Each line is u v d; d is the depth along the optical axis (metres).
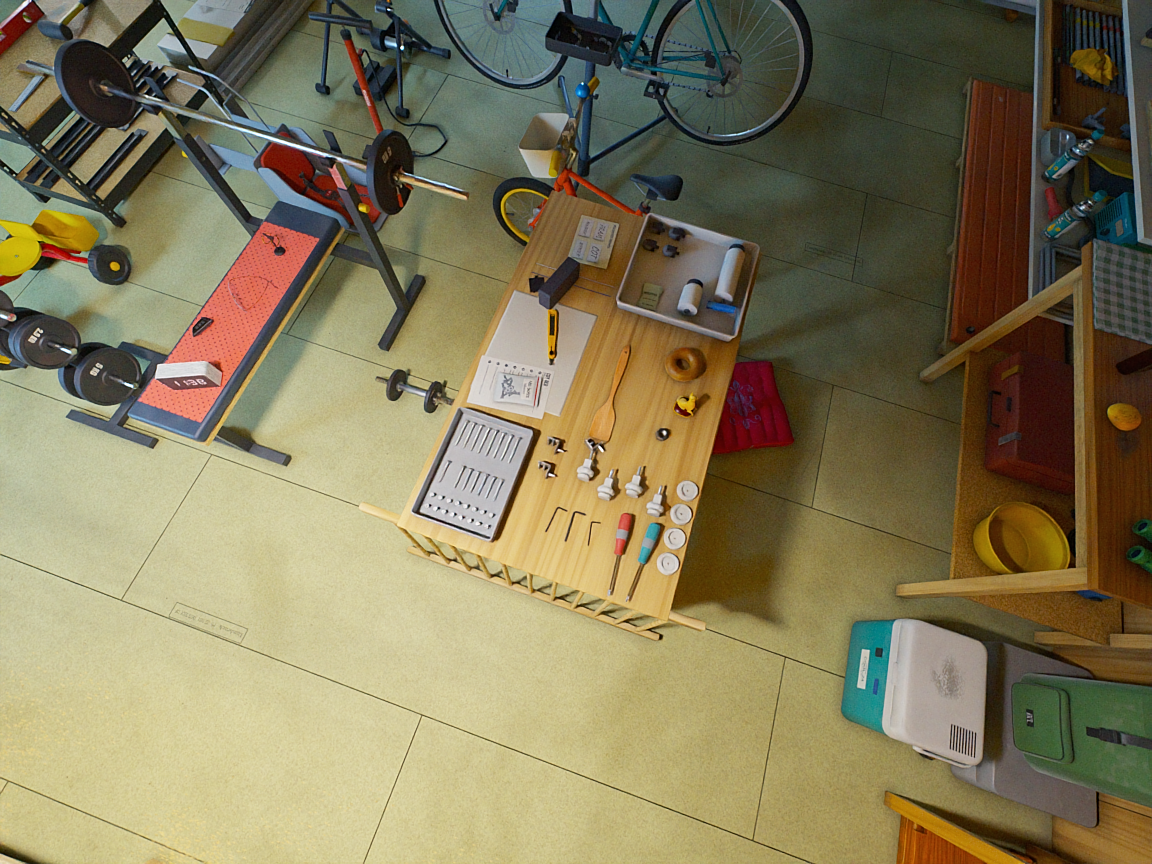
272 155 2.246
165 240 2.347
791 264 2.455
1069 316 1.867
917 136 2.787
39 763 1.645
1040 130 2.212
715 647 1.853
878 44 3.035
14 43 2.071
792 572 1.957
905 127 2.807
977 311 2.306
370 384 2.147
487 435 1.305
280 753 1.683
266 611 1.829
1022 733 1.577
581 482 1.277
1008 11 3.169
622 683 1.799
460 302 2.302
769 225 2.531
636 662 1.825
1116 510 1.250
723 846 1.649
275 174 2.202
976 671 1.544
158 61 2.732
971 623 1.921
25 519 1.901
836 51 2.998
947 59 3.016
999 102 2.779
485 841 1.626
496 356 1.387
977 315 2.298
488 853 1.616
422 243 2.403
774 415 2.126
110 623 1.794
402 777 1.675
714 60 2.106
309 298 2.280
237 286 1.766
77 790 1.625
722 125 2.752
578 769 1.705
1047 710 1.518
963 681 1.532
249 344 1.692
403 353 2.203
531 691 1.778
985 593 1.567
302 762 1.677
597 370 1.386
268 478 1.992
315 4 2.940
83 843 1.580
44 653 1.753
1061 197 2.083
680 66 2.896
